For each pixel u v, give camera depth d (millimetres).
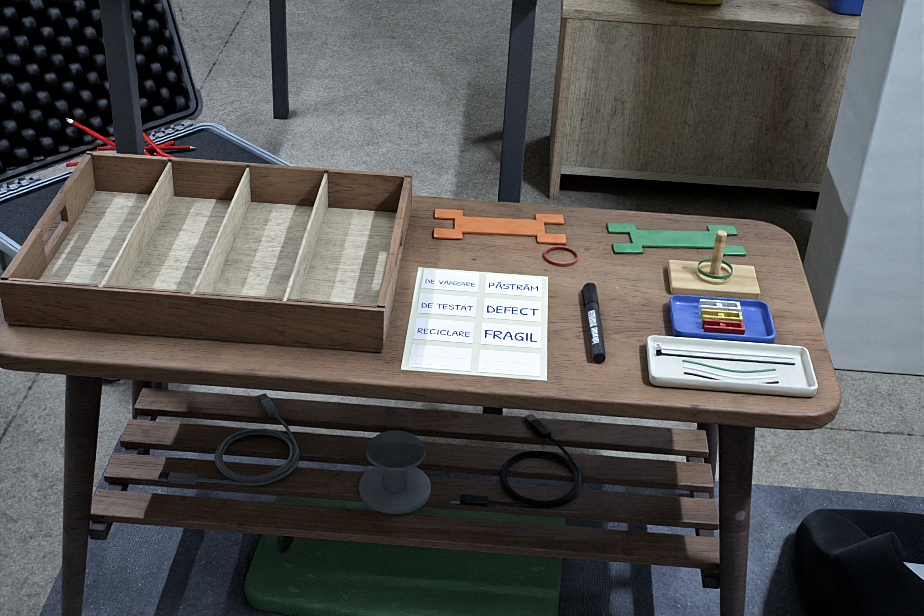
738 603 1481
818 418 1284
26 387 1980
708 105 2431
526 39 1572
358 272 1451
